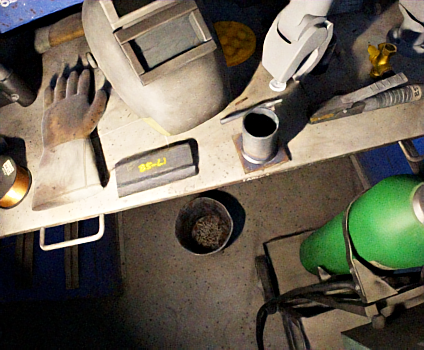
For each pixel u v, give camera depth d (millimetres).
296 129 479
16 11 471
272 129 434
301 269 1067
